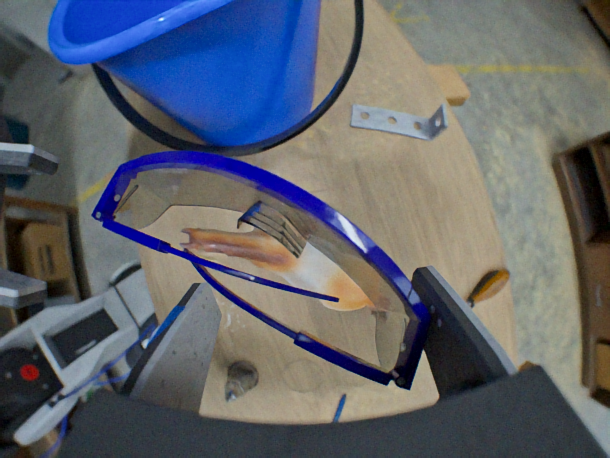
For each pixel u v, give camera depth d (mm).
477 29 1148
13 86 1256
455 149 341
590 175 933
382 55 358
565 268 994
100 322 348
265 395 313
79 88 1175
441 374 60
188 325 70
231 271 82
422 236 330
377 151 342
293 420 308
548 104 1091
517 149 1063
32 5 517
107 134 1119
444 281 78
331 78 354
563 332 957
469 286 322
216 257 333
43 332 229
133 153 351
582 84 1113
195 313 77
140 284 427
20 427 136
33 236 739
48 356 214
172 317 68
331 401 311
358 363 74
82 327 311
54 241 875
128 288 404
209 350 81
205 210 339
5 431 117
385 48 360
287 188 70
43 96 1198
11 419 130
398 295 73
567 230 1014
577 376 915
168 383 51
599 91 1109
